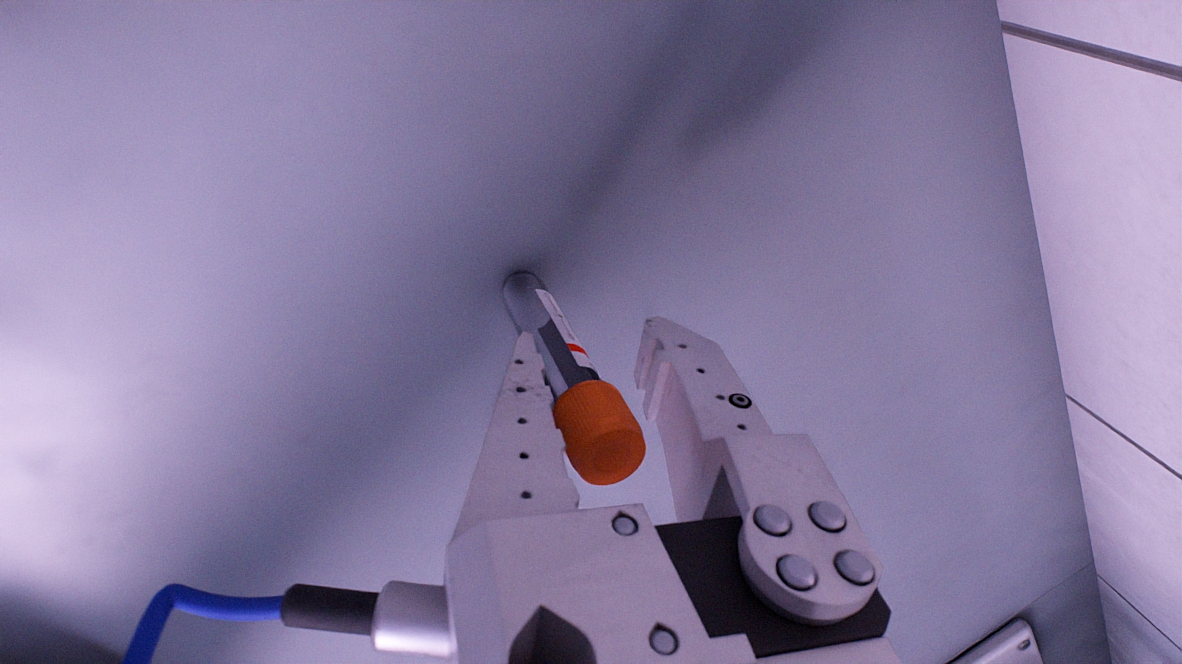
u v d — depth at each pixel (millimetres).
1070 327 312
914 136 244
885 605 122
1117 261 256
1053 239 282
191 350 200
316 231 194
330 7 169
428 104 187
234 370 207
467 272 215
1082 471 395
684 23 198
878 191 251
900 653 444
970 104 245
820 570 116
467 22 180
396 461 242
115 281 184
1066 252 280
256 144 178
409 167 194
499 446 142
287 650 271
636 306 242
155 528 225
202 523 230
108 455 208
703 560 124
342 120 182
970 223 274
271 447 224
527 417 151
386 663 293
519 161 203
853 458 325
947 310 295
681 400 165
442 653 119
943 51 230
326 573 258
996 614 460
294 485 234
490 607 108
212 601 118
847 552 118
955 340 306
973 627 459
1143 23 187
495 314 226
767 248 248
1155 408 294
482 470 136
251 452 222
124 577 231
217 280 192
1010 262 292
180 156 174
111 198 174
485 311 224
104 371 195
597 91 200
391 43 177
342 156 187
